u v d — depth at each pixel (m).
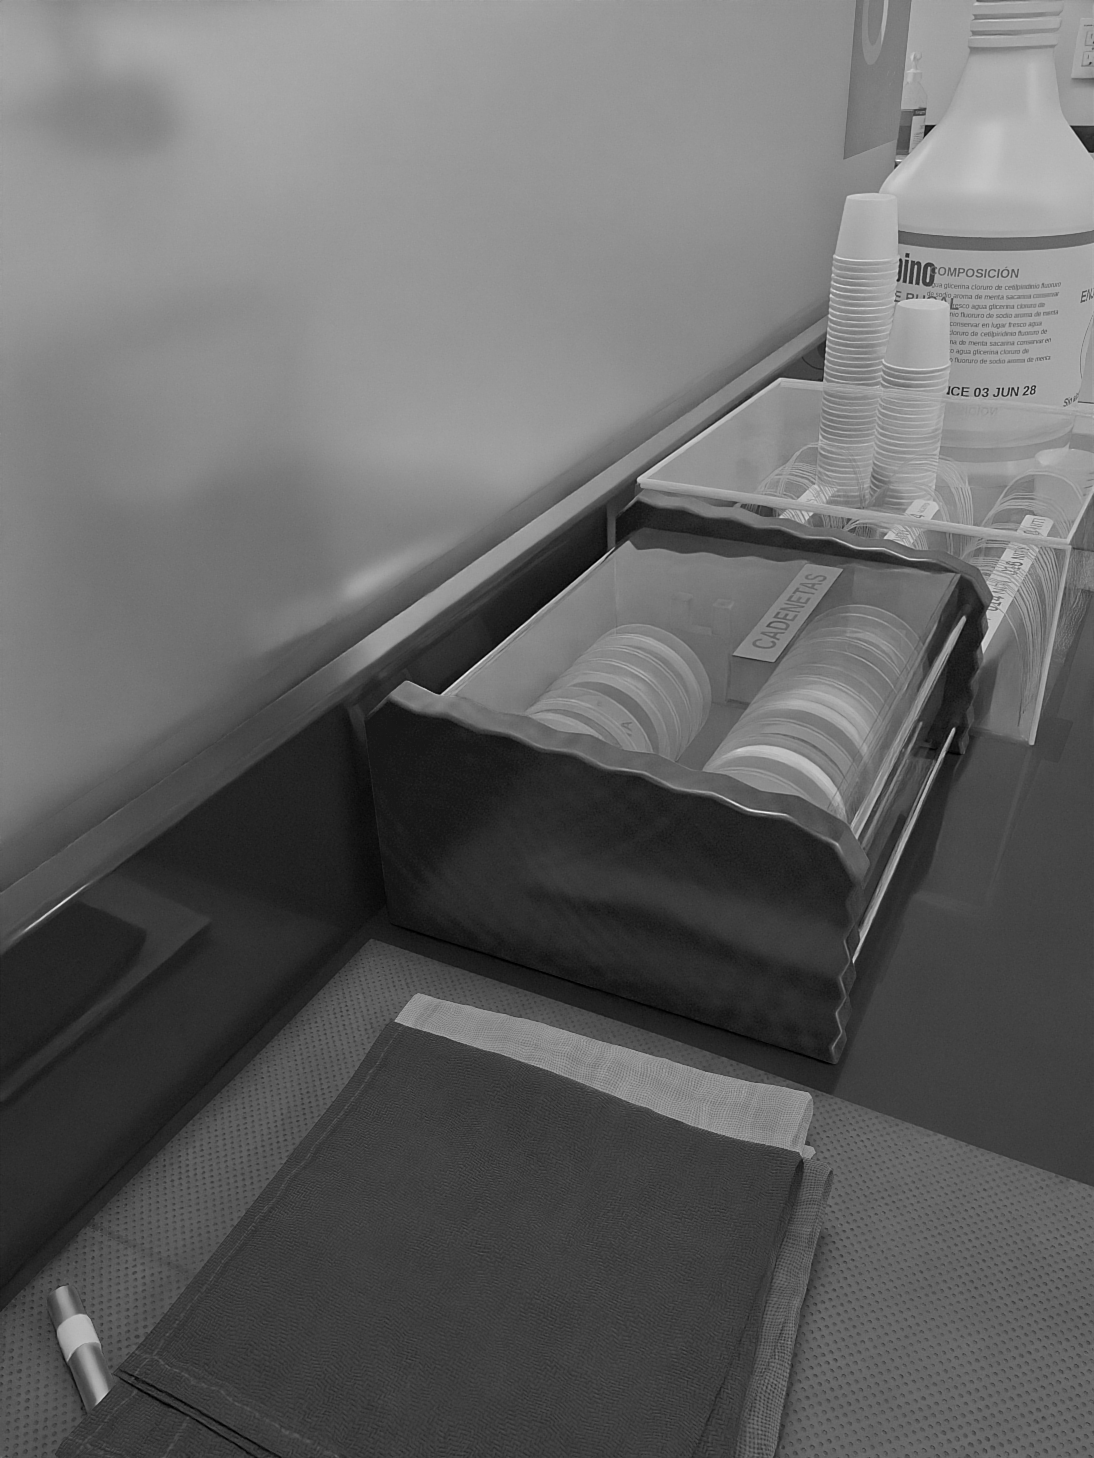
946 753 0.566
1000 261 0.783
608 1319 0.308
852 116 0.891
